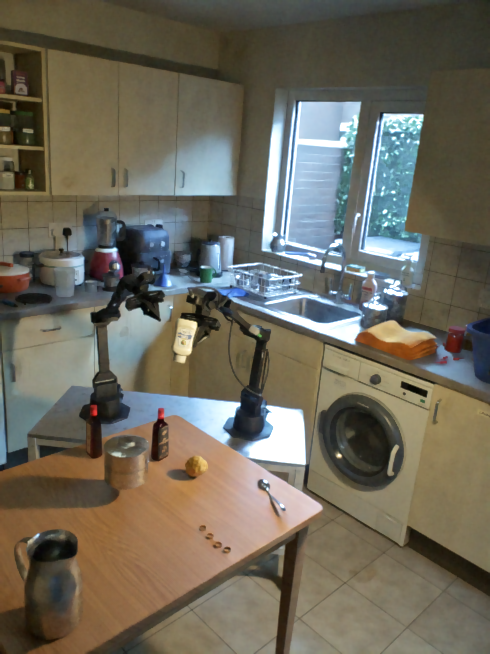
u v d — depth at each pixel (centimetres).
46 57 274.8
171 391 356.4
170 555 142.0
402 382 248.7
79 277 315.2
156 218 382.0
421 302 300.8
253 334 218.8
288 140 364.1
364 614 225.6
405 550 264.2
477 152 235.8
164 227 388.6
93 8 314.6
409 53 283.7
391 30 288.7
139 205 369.9
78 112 291.9
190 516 157.3
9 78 294.1
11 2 285.7
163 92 323.0
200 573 136.9
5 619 120.0
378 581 243.6
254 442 227.8
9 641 115.0
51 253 314.4
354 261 342.0
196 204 402.4
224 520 156.8
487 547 231.0
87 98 293.2
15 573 132.4
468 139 237.6
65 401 249.4
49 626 114.5
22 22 291.7
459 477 235.0
